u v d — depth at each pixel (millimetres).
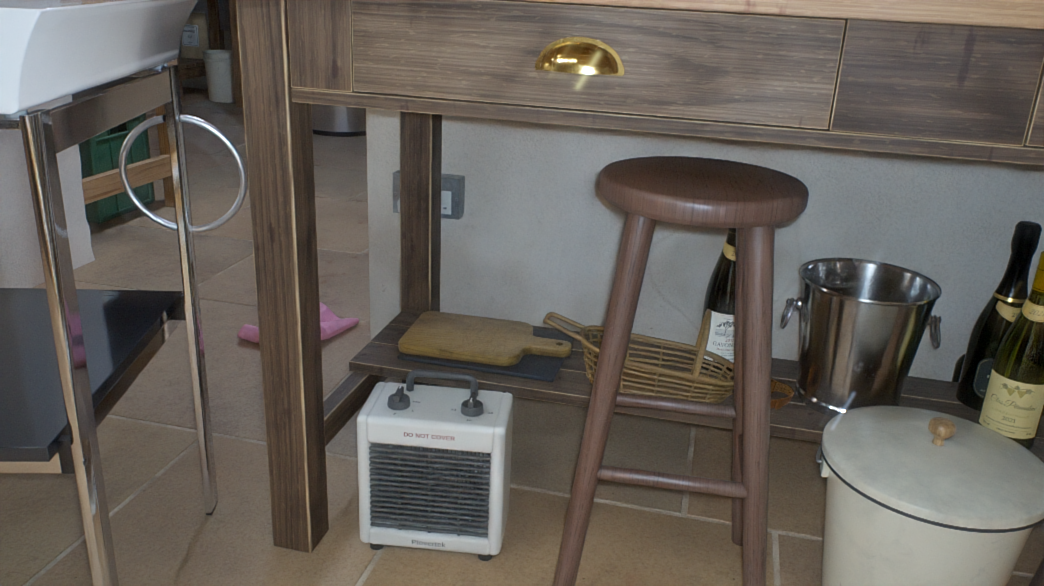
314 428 1278
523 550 1356
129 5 937
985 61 894
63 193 2373
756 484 1081
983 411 1336
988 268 1629
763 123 964
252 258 2607
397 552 1338
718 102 968
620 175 1068
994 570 1059
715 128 980
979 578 1059
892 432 1157
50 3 815
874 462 1097
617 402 1316
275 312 1192
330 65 1063
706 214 968
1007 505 1025
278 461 1277
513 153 1774
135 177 2845
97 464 951
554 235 1811
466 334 1569
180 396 1777
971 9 840
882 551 1085
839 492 1131
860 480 1072
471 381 1317
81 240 2462
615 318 1061
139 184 2869
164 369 1888
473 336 1562
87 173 2790
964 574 1054
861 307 1294
